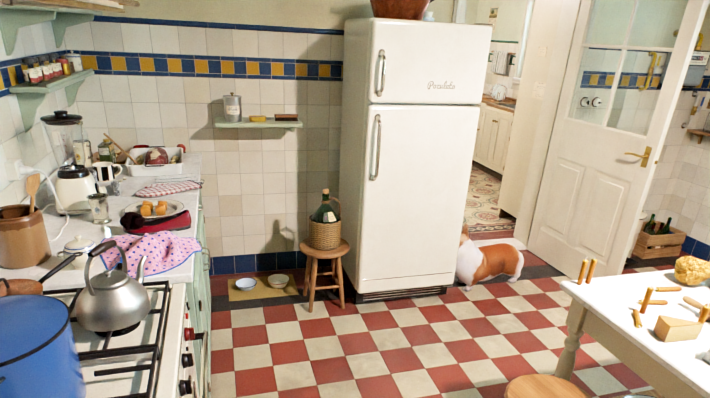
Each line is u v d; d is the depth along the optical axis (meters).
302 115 3.070
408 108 2.557
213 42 2.752
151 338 1.264
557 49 3.601
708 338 1.482
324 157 3.230
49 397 0.878
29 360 0.827
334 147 3.220
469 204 5.121
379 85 2.458
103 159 2.410
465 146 2.747
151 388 1.049
